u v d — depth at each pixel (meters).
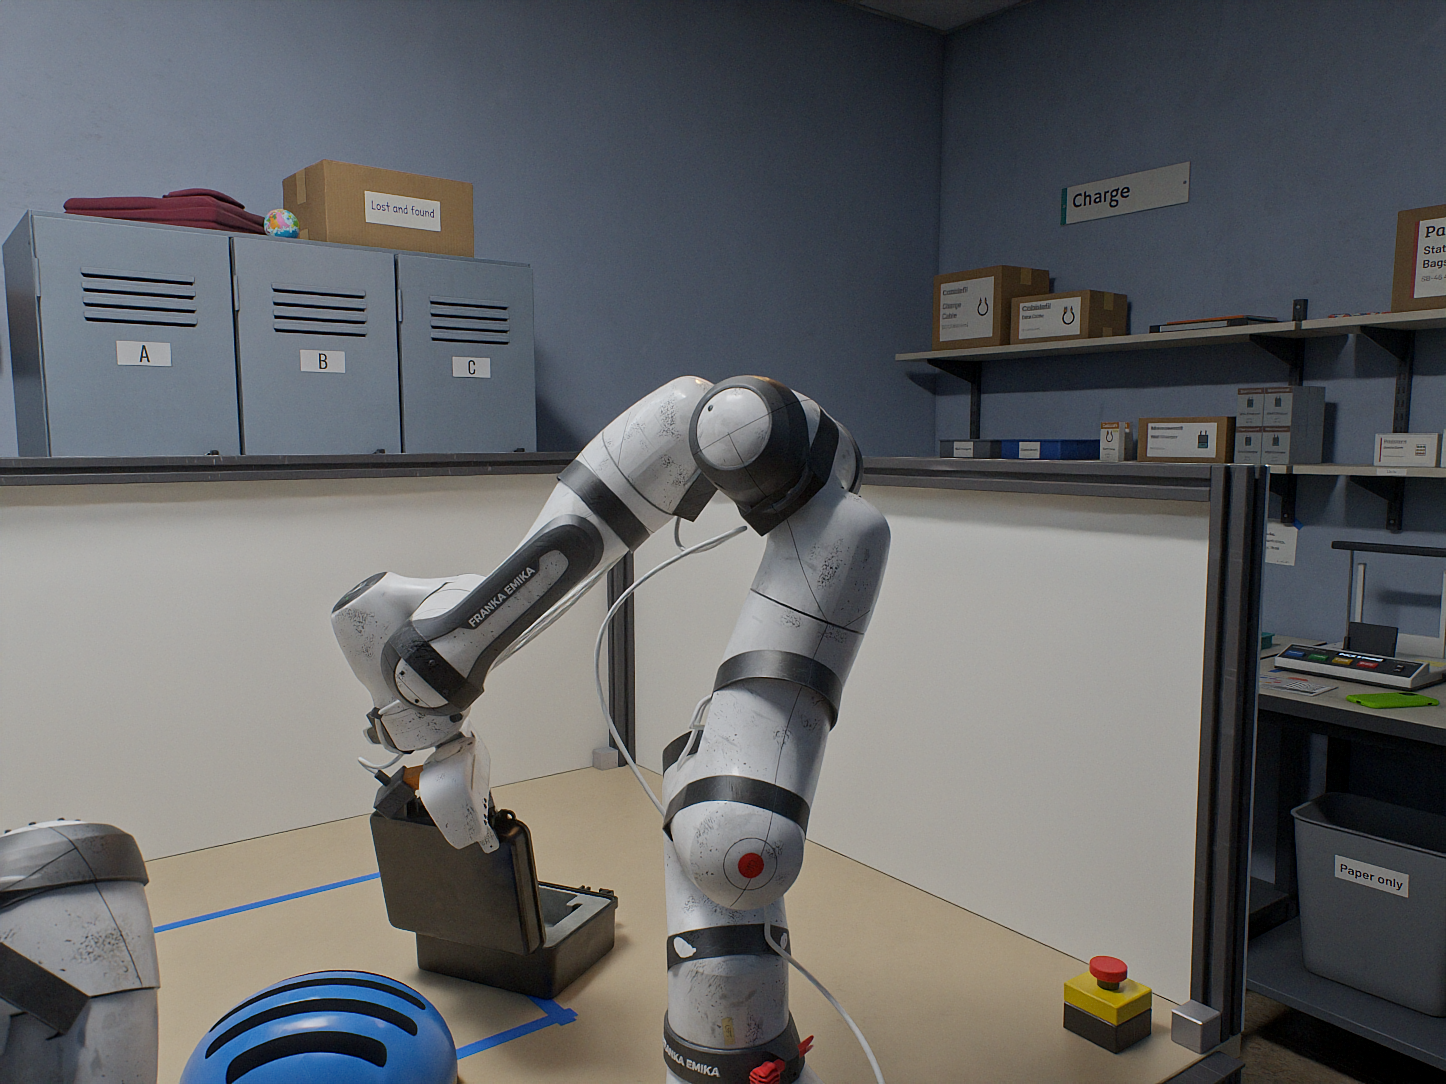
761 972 0.962
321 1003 1.069
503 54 2.840
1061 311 3.192
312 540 1.867
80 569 1.668
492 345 2.308
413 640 1.040
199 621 1.773
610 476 1.037
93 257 1.868
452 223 2.344
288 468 1.804
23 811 1.653
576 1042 1.231
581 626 2.197
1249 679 1.205
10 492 1.608
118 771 1.723
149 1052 0.648
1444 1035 2.269
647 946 1.457
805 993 1.336
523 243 2.915
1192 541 1.261
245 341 2.020
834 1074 1.170
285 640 1.855
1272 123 2.934
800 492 0.930
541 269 2.953
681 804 0.925
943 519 1.554
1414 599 2.736
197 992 1.348
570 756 2.207
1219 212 3.059
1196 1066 1.195
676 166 3.181
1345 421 2.835
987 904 1.538
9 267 2.106
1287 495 2.937
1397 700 2.212
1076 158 3.404
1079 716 1.397
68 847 0.650
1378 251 2.751
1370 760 2.842
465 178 2.806
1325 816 2.622
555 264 2.976
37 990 0.603
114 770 1.719
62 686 1.668
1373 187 2.752
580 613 2.193
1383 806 2.579
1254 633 1.202
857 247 3.628
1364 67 2.753
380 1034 1.056
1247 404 2.805
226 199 2.133
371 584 1.136
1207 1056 1.215
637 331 3.149
